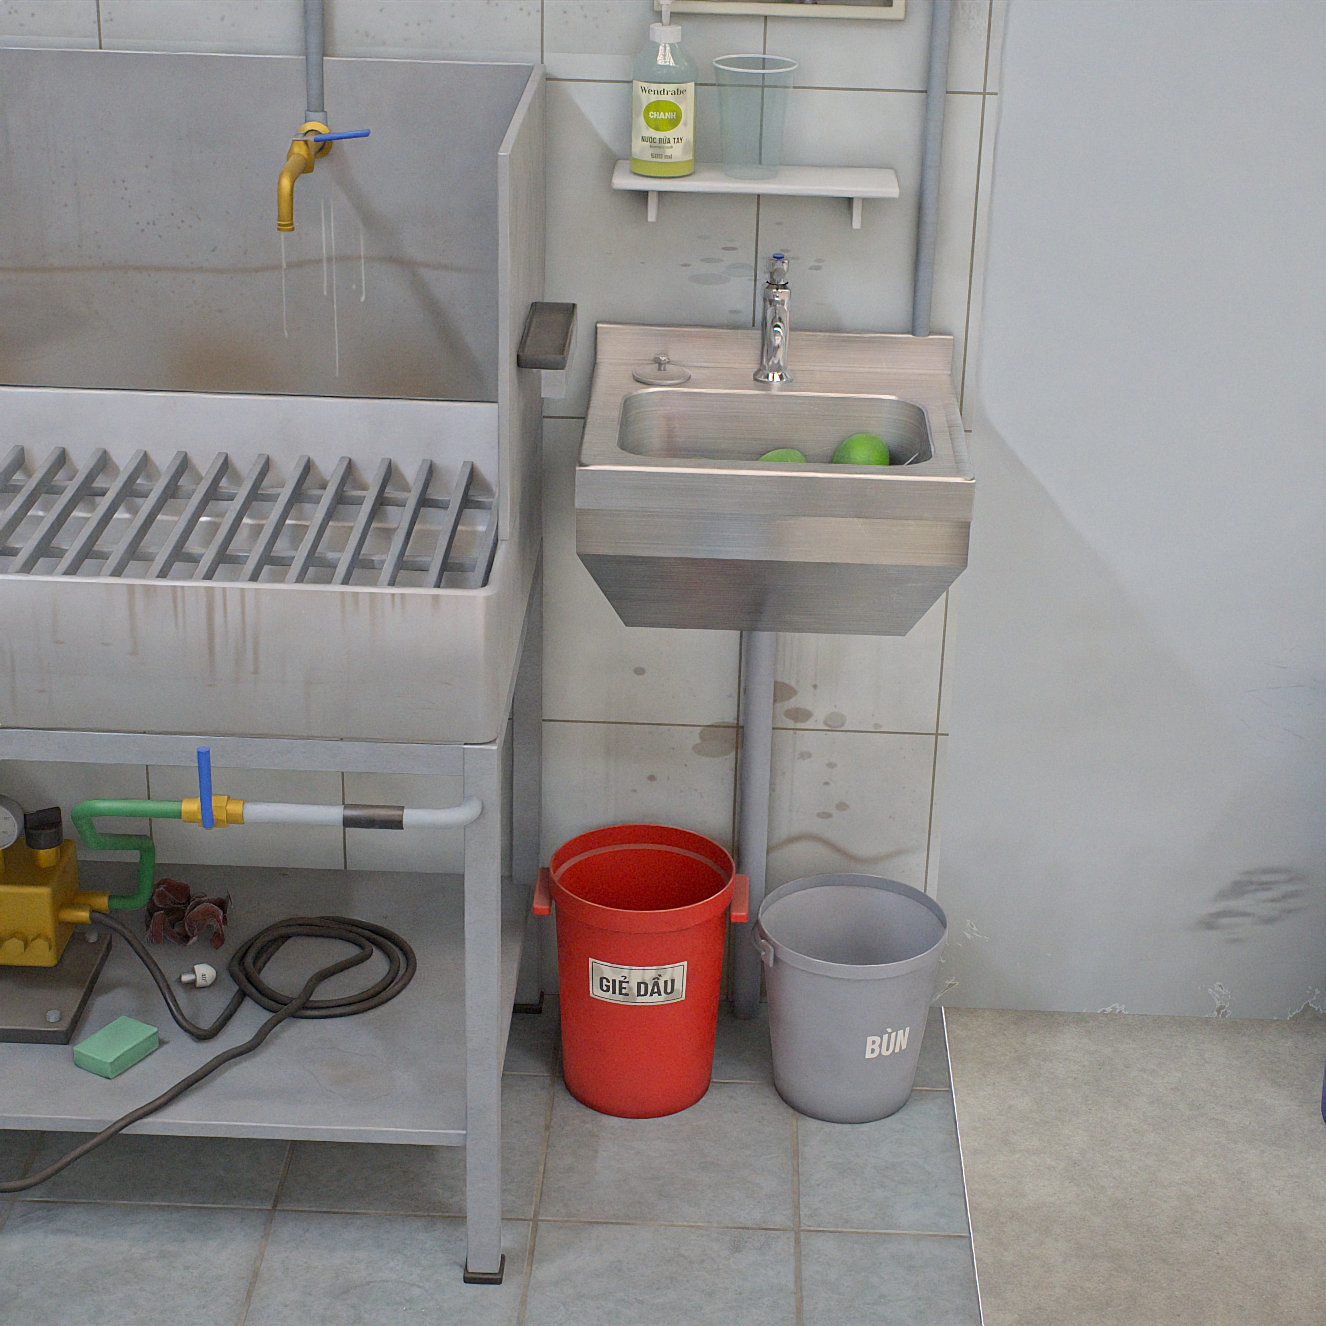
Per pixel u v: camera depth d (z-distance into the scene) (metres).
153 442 3.056
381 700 2.537
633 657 3.178
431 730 2.548
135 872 3.261
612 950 3.012
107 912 2.973
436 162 2.917
